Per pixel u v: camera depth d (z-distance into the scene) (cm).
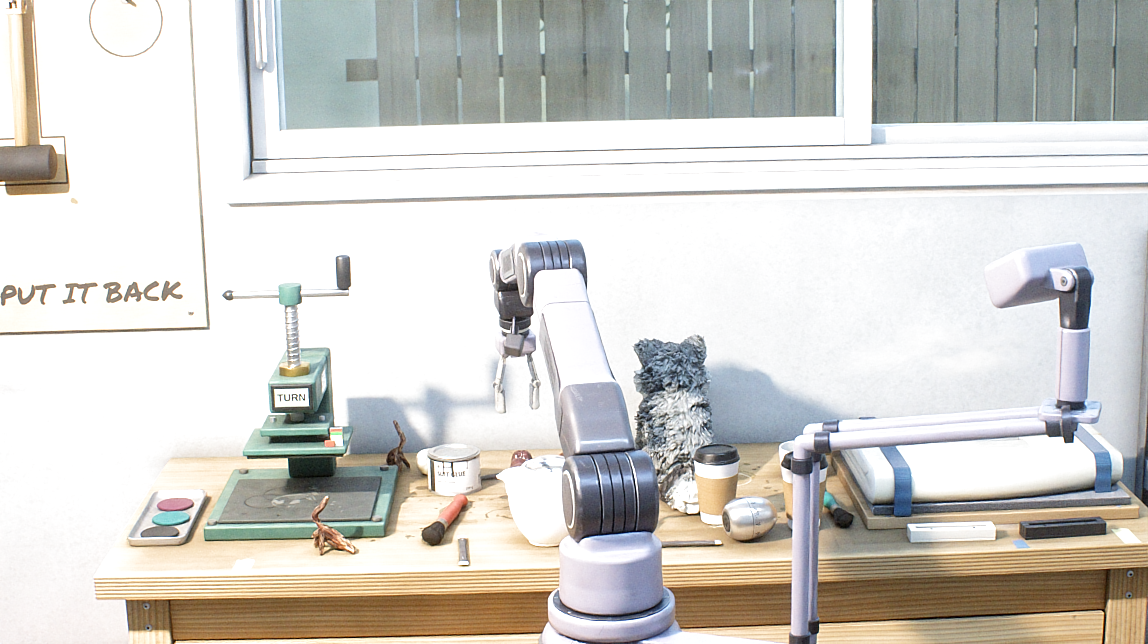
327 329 287.8
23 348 286.7
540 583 240.1
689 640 195.5
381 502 260.4
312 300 286.7
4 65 275.6
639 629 195.2
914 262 288.7
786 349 291.1
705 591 246.7
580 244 221.8
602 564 194.5
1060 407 176.6
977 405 294.4
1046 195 287.1
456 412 291.5
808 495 184.8
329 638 246.5
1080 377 174.8
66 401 288.9
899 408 294.0
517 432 292.6
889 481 250.2
